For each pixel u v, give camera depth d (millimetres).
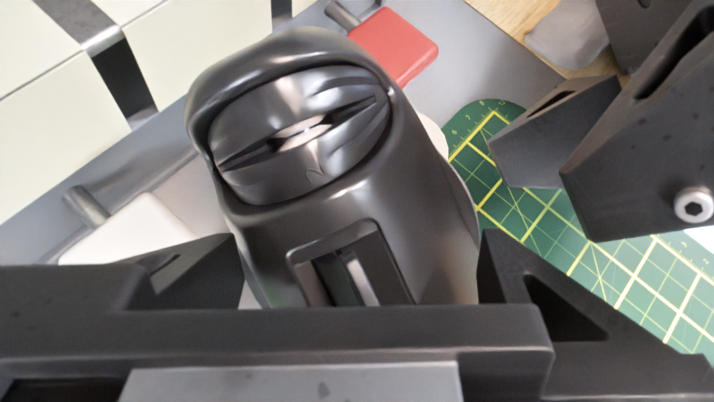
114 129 165
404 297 115
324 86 111
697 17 90
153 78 163
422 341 60
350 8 249
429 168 130
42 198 166
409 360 60
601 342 89
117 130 167
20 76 128
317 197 106
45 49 132
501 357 59
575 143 157
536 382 63
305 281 114
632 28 135
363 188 108
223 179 135
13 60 129
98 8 141
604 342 89
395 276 113
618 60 150
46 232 180
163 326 62
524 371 61
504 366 61
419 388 57
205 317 63
